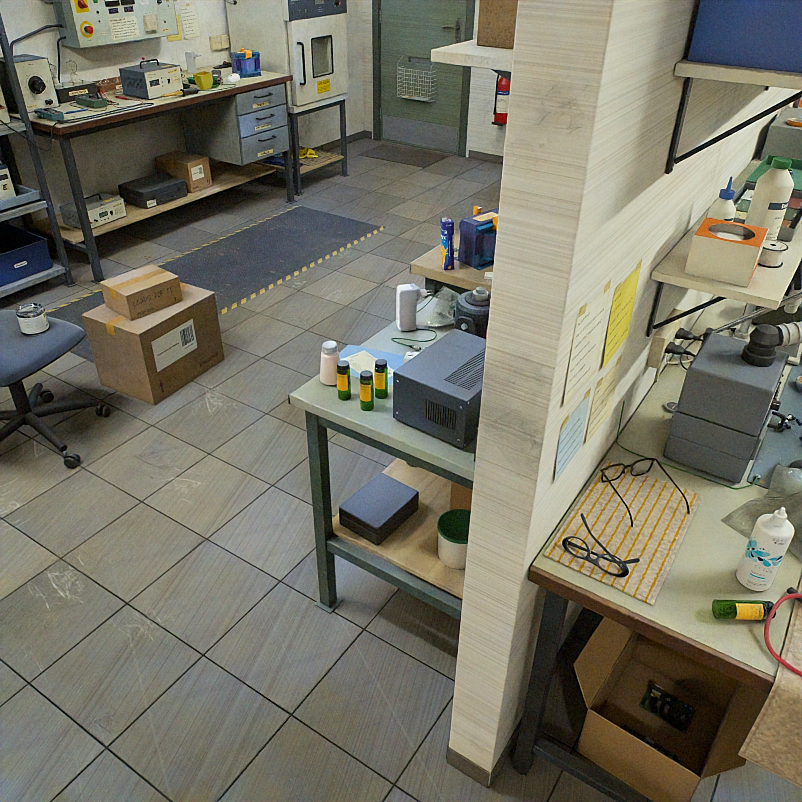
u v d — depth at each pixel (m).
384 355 1.946
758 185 1.432
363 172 5.953
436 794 1.762
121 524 2.519
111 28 4.202
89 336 3.102
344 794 1.759
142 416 3.055
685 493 1.522
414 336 2.037
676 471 1.589
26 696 1.965
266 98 4.714
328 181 5.742
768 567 1.269
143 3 4.321
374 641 2.129
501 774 1.806
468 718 1.679
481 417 1.206
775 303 1.316
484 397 1.182
